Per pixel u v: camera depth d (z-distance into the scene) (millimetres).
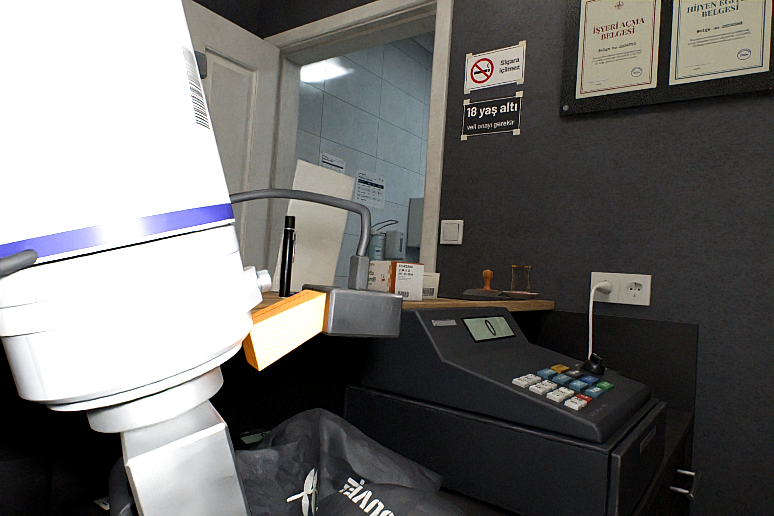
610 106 1406
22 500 459
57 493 593
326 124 2792
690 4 1306
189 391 208
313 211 815
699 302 1266
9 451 510
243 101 2115
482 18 1683
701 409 1248
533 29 1574
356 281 262
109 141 171
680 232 1301
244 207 2147
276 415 883
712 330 1246
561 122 1503
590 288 1422
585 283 1431
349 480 587
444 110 1733
